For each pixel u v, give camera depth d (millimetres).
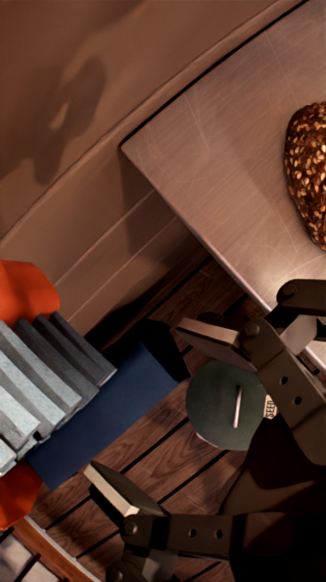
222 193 275
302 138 251
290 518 85
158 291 970
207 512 1071
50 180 244
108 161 288
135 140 278
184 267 983
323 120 250
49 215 278
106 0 157
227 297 1156
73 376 158
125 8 172
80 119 220
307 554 82
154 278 799
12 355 137
